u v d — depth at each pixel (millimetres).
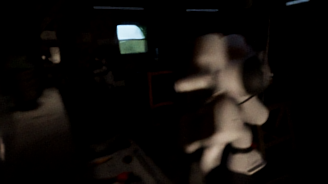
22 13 2892
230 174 1080
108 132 1552
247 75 473
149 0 4947
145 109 4738
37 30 3052
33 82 896
